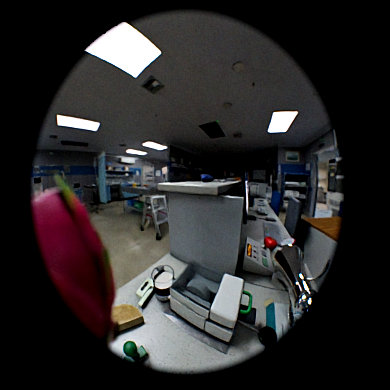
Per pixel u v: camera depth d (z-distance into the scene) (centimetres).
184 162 569.0
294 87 107.4
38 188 221.6
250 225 92.0
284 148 372.0
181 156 542.8
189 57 105.0
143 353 13.7
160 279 33.5
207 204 42.4
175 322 23.9
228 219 38.0
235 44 78.6
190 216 47.5
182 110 234.2
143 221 240.5
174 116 260.0
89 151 446.6
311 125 183.3
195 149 585.4
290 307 19.2
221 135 375.5
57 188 323.5
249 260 41.9
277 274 32.1
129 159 640.7
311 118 158.5
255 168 694.2
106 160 533.5
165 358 14.1
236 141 427.0
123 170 630.3
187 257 50.2
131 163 663.0
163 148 558.8
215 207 40.6
